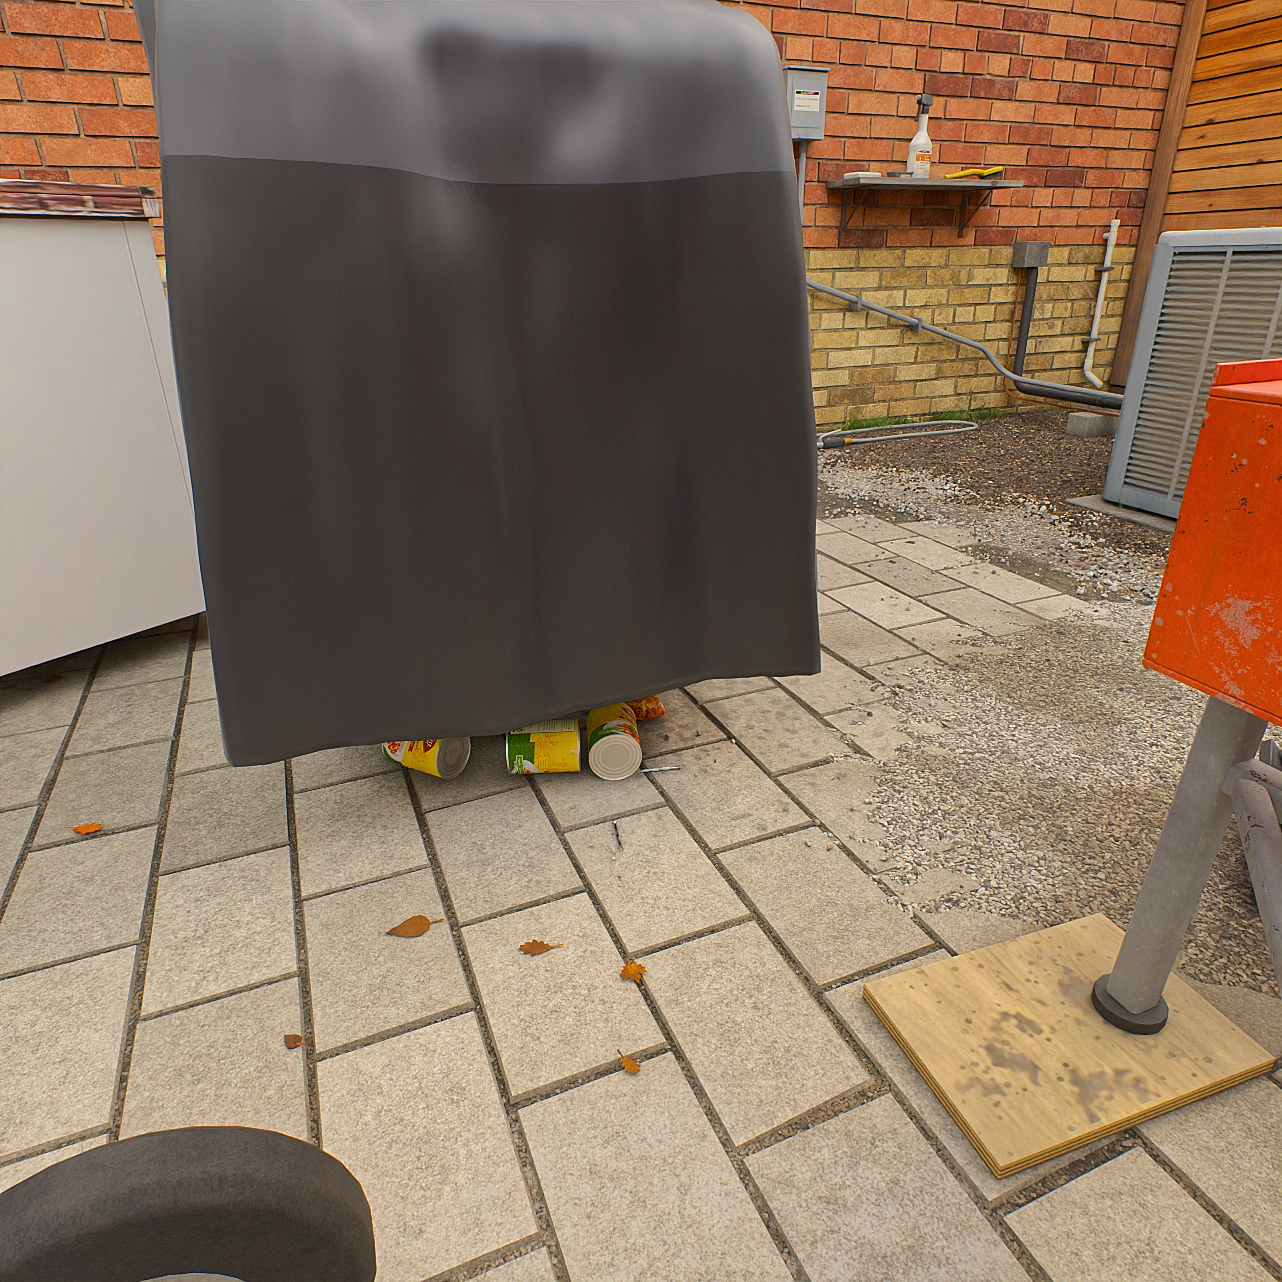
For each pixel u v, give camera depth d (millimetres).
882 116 3187
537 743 1194
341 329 821
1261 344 2029
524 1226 654
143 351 1441
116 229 1368
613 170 881
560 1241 646
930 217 3415
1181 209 3677
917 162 3170
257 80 738
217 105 747
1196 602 581
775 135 931
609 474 1019
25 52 2211
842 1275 620
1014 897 979
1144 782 1188
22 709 1441
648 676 1117
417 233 812
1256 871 564
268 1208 465
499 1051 800
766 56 911
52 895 1011
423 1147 714
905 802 1151
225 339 813
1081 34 3374
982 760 1244
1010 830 1091
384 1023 831
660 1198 674
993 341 3771
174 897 1005
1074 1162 699
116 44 2280
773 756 1267
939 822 1109
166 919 972
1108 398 3326
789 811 1141
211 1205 449
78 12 2223
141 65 2310
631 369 988
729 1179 687
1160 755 1247
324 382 841
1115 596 1851
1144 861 1034
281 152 758
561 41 833
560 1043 807
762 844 1078
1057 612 1758
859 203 3168
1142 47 3512
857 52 3054
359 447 874
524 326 933
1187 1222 651
